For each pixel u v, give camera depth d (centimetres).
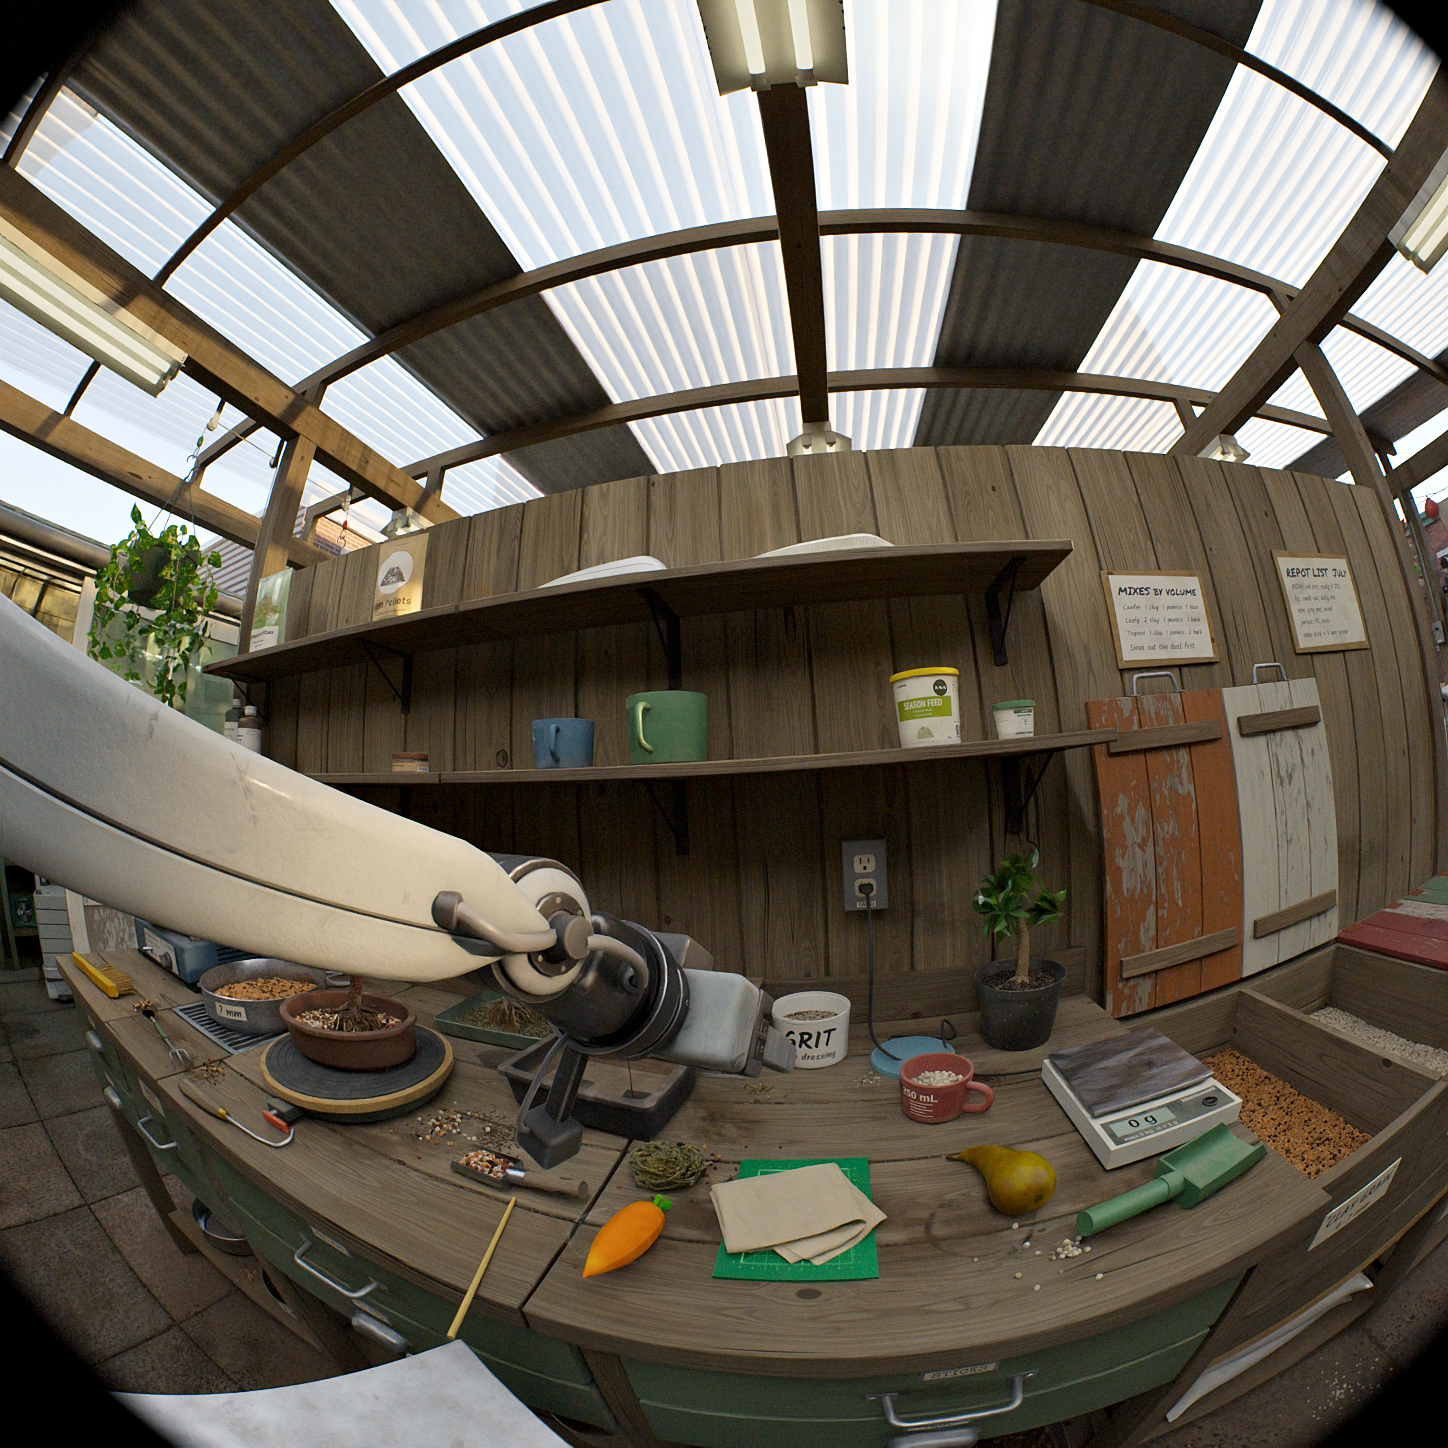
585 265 119.2
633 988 20.2
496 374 171.7
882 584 85.7
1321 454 185.7
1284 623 79.7
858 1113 52.4
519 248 114.5
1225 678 81.2
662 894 91.8
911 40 53.7
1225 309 114.8
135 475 112.1
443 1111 48.5
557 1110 19.5
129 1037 33.9
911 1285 23.9
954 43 51.8
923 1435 14.2
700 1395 18.8
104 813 5.2
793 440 169.2
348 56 33.5
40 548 72.2
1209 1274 13.4
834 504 97.7
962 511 94.1
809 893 88.0
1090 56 43.7
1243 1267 12.5
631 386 193.3
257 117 35.3
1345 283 55.8
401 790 102.1
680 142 86.6
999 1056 60.2
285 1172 27.1
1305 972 59.6
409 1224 27.2
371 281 107.3
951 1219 31.1
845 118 79.9
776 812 90.9
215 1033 48.2
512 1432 10.6
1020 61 52.5
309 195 67.3
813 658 94.0
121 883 5.2
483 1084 57.3
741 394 194.2
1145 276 114.1
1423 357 71.1
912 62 60.1
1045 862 82.8
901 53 57.6
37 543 69.4
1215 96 36.9
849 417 226.8
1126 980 69.0
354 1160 33.8
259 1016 54.3
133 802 5.8
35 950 109.2
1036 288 134.9
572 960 17.6
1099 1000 76.5
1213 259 92.6
